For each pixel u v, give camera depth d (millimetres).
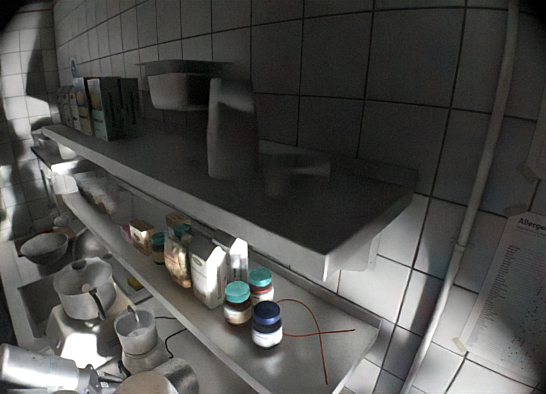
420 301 551
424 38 417
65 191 2090
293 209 391
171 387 388
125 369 926
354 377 734
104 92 766
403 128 482
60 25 1574
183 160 621
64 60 1652
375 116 509
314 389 495
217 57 731
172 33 828
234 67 701
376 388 693
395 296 586
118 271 1623
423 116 455
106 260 1718
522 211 393
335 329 629
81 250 1805
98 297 975
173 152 691
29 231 1952
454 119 425
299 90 600
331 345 588
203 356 1131
